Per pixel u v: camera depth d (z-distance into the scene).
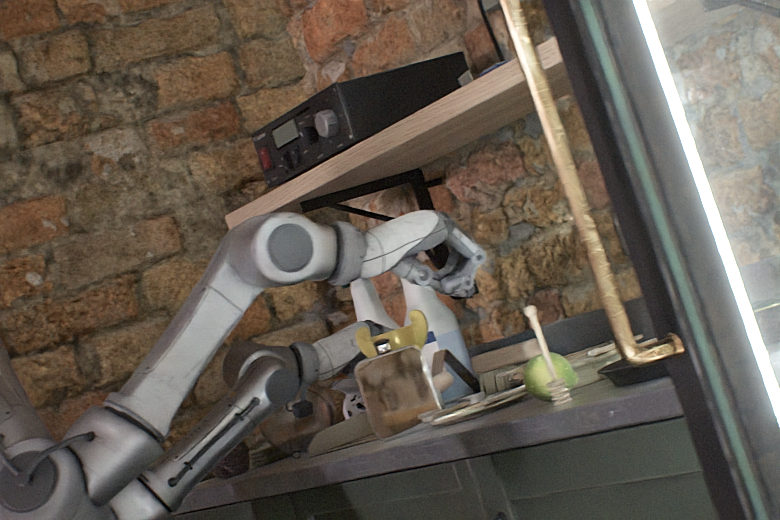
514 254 3.171
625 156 1.551
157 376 2.061
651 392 1.928
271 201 3.168
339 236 2.088
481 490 2.310
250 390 2.765
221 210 3.514
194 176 3.503
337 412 3.171
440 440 2.318
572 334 2.978
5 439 2.067
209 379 3.439
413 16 3.243
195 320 2.081
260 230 2.037
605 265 1.540
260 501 2.876
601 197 2.918
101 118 3.441
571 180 1.541
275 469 2.847
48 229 3.367
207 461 2.749
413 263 2.157
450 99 2.625
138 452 2.036
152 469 2.752
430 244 2.115
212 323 2.089
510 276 3.192
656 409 1.927
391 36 3.319
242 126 3.561
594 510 2.126
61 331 3.345
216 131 3.528
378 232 2.111
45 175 3.390
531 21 2.950
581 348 2.967
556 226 3.060
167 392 2.065
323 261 2.061
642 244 1.561
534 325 2.175
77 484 2.009
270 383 2.759
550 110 1.544
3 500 2.011
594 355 2.345
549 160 3.000
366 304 3.252
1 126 3.357
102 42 3.463
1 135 3.354
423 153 3.029
